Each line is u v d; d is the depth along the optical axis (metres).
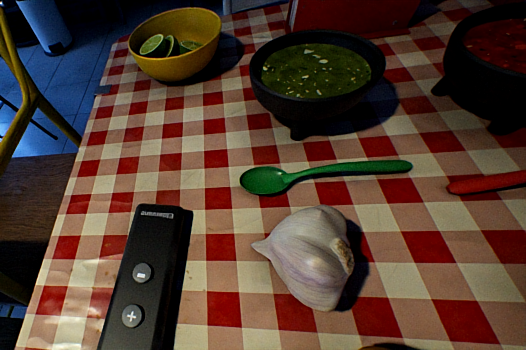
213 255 0.223
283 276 0.173
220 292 0.206
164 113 0.336
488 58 0.212
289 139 0.271
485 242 0.186
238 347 0.184
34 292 0.240
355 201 0.221
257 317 0.191
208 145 0.290
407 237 0.198
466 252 0.185
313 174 0.244
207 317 0.198
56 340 0.213
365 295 0.184
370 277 0.189
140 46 0.378
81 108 1.659
